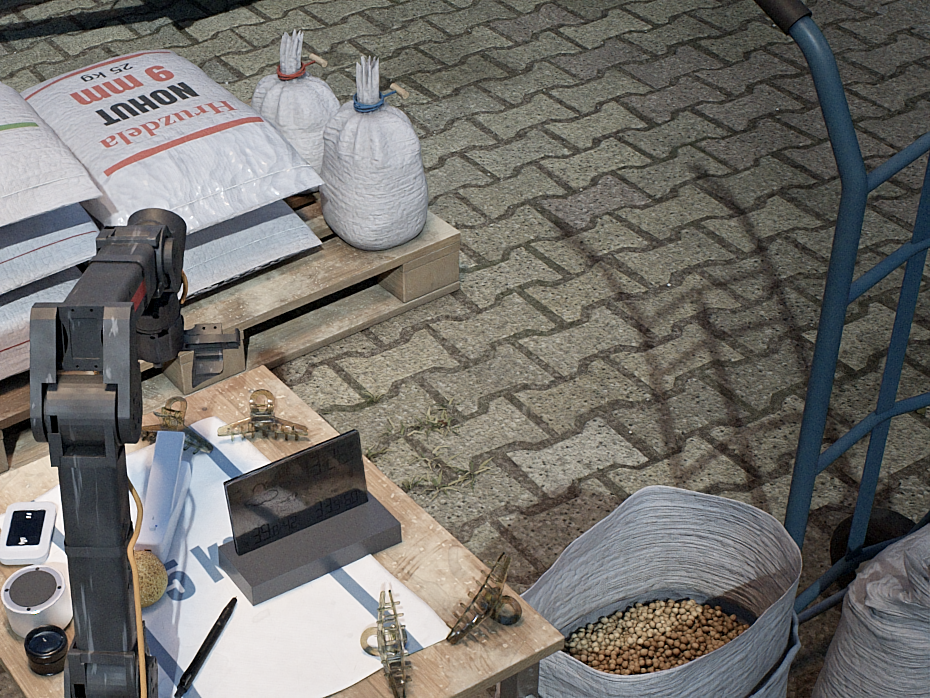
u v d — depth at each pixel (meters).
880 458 2.105
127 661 1.398
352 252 3.272
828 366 1.862
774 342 3.108
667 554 1.919
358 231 3.213
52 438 1.321
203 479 1.802
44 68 4.478
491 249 3.481
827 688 2.117
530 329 3.234
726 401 2.979
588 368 3.107
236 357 3.163
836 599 2.413
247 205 3.046
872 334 3.090
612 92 3.983
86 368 1.336
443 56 4.249
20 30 4.708
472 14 4.433
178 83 3.246
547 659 1.703
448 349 3.212
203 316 3.150
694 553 1.909
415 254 3.256
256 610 1.628
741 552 1.868
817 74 1.684
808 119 3.769
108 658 1.401
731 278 3.291
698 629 1.901
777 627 1.747
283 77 3.402
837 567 2.194
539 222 3.545
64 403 1.312
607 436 2.939
